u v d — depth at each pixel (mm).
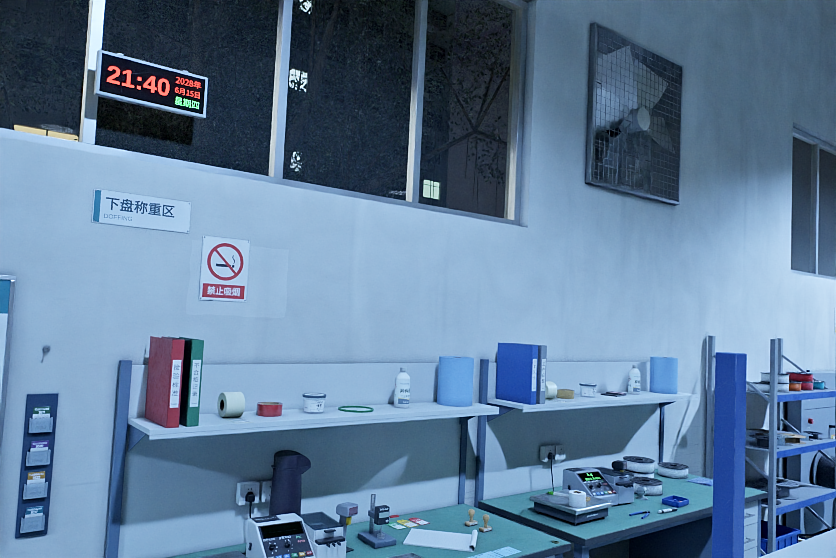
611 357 4484
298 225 3063
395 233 3400
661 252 4869
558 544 3012
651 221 4798
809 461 5973
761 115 5852
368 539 2888
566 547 3021
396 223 3405
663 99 4863
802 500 5058
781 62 6104
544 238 4093
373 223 3318
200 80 2758
